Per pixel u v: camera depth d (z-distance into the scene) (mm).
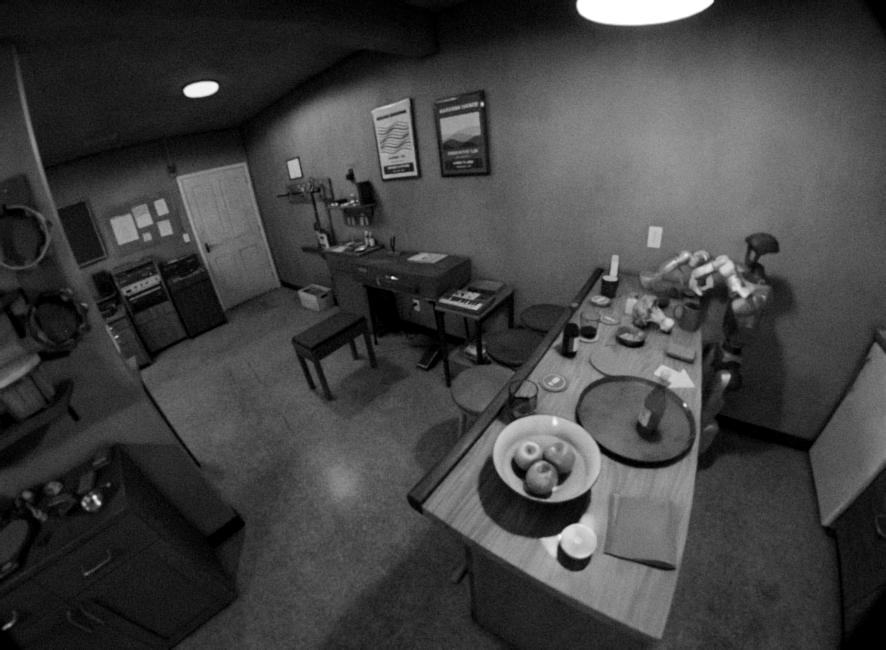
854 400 921
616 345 1116
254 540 1385
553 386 966
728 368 1146
